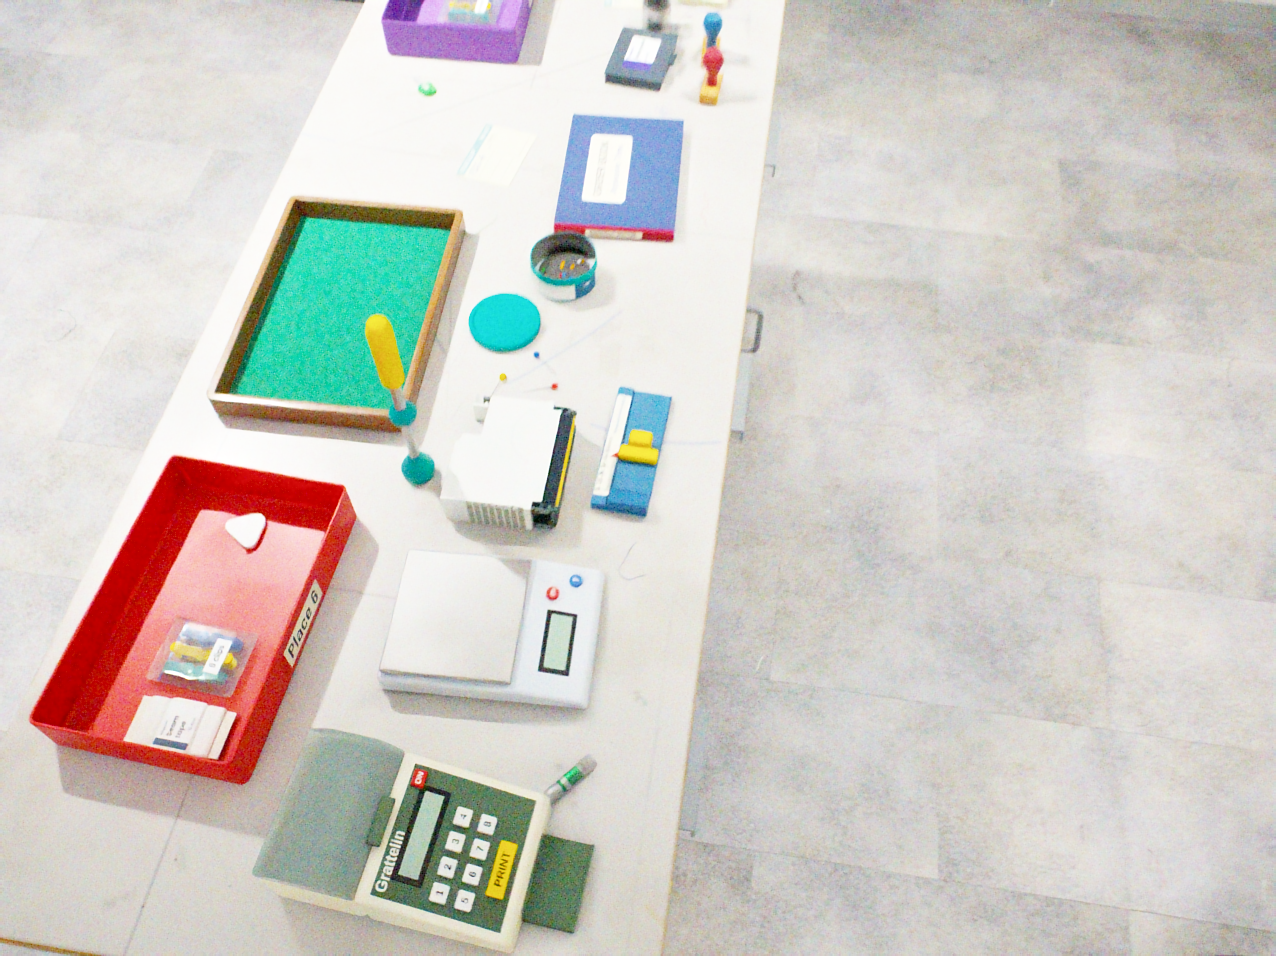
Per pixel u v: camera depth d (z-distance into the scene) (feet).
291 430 3.899
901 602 6.828
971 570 6.956
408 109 4.882
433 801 2.966
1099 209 8.795
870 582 6.905
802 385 7.780
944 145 9.216
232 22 10.114
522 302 4.207
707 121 4.848
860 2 10.340
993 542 7.072
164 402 7.666
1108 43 10.008
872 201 8.833
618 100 4.925
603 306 4.235
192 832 3.114
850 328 8.080
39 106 9.434
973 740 6.335
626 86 4.977
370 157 4.704
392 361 3.262
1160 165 9.091
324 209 4.441
